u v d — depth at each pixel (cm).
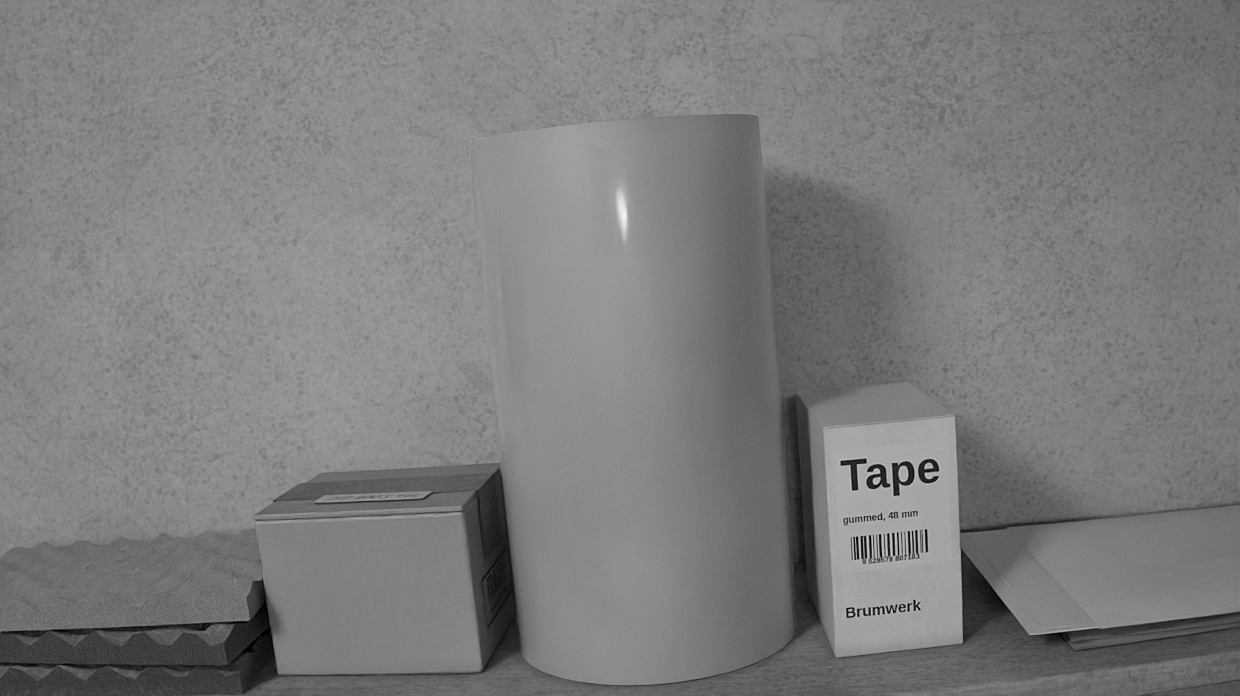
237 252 88.0
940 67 83.0
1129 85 82.0
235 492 89.9
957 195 83.8
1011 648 65.8
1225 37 81.1
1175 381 83.9
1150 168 82.5
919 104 83.4
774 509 69.6
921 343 85.1
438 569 70.5
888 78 83.3
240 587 70.9
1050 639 66.3
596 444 65.9
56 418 90.5
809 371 85.9
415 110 86.0
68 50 87.4
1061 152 82.9
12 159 88.6
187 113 87.2
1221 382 83.7
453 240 86.8
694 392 65.7
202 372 89.2
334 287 87.7
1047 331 84.3
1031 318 84.3
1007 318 84.4
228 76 86.7
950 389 85.2
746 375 67.5
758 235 68.7
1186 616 63.2
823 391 78.4
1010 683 61.3
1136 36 81.6
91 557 80.2
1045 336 84.3
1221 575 66.7
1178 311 83.4
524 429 68.4
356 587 71.2
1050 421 84.9
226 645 68.9
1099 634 64.7
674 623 66.5
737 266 66.9
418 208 86.7
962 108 83.2
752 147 68.4
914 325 85.0
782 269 85.3
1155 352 83.8
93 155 88.1
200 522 90.4
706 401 66.0
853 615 67.5
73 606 69.6
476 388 87.7
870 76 83.4
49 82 87.8
